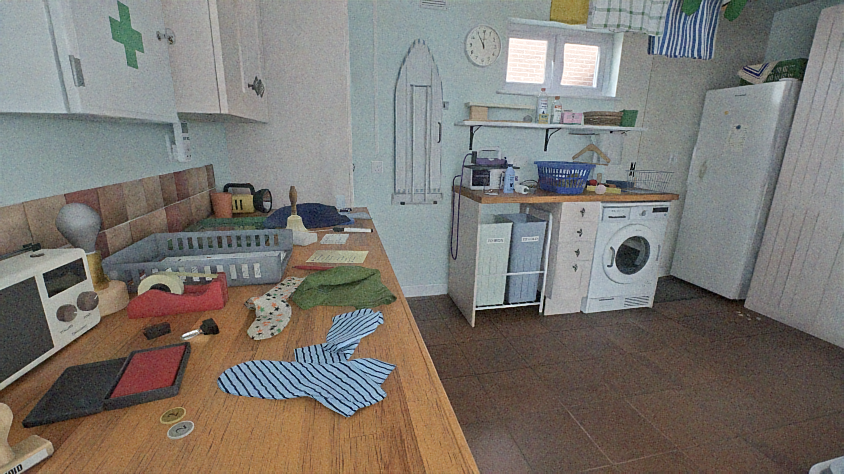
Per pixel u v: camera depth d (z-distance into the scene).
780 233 2.613
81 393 0.432
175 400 0.430
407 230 2.817
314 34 1.706
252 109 1.222
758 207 2.721
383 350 0.544
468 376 1.963
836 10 2.246
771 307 2.685
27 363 0.461
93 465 0.340
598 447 1.513
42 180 0.645
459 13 2.495
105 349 0.529
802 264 2.491
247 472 0.339
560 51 2.848
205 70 0.910
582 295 2.646
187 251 0.953
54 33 0.507
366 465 0.349
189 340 0.558
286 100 1.751
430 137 2.619
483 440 1.540
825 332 2.376
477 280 2.538
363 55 2.426
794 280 2.540
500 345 2.271
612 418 1.675
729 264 2.918
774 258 2.657
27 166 0.614
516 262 2.559
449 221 2.878
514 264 2.563
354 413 0.417
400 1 2.393
